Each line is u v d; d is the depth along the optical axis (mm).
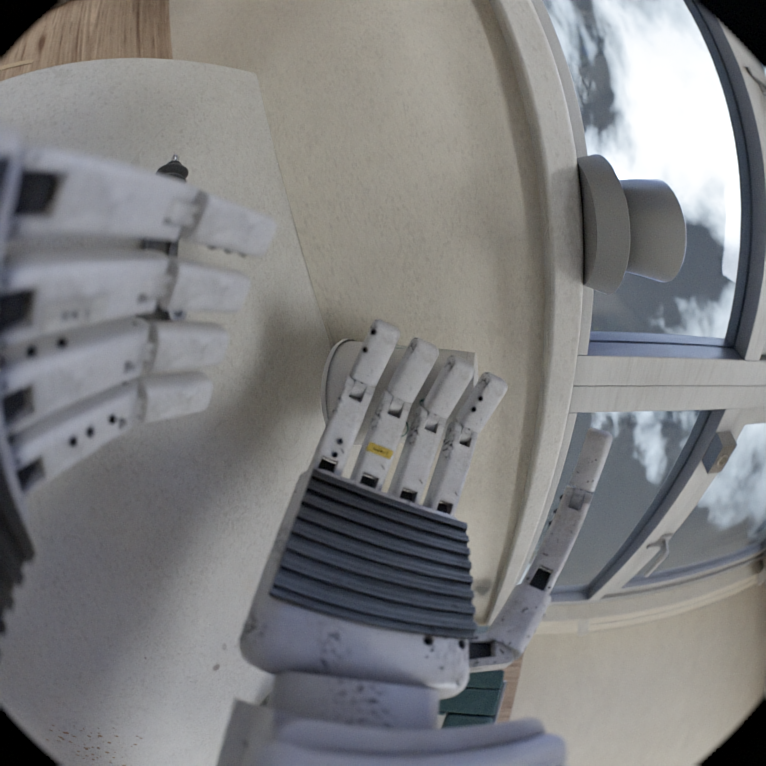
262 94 179
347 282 272
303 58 153
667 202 118
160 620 114
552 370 230
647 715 292
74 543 81
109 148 84
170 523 139
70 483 87
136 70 72
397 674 68
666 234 126
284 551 91
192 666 121
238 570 183
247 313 205
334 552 98
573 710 484
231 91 148
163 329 78
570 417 345
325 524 105
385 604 88
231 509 186
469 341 272
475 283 240
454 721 300
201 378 104
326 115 185
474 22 107
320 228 248
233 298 91
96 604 81
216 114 144
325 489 118
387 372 197
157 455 137
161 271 65
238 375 199
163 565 128
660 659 469
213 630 149
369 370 151
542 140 138
